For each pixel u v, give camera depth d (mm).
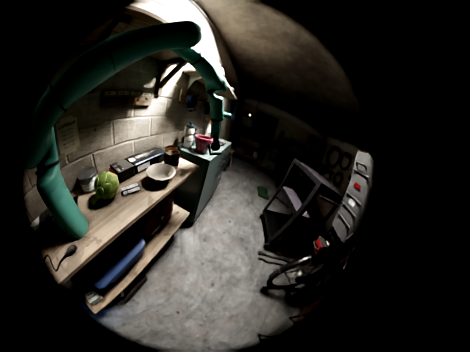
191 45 142
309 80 542
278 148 2717
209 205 1568
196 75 608
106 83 229
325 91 435
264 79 1344
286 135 2876
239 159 3608
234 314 349
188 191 979
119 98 318
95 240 167
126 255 337
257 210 1622
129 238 418
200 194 927
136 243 410
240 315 327
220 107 452
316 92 641
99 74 73
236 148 3571
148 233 565
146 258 488
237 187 2112
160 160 587
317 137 2001
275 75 1009
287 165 3226
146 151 564
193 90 773
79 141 237
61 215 89
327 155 1710
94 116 261
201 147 796
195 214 1073
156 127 630
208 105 1000
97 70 63
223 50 775
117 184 304
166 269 722
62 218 91
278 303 318
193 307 433
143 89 411
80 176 251
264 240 1123
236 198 1812
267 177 2854
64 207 102
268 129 3120
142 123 520
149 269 674
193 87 752
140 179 440
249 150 3790
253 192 2061
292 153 2974
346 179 803
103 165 392
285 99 1675
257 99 2886
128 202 321
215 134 537
